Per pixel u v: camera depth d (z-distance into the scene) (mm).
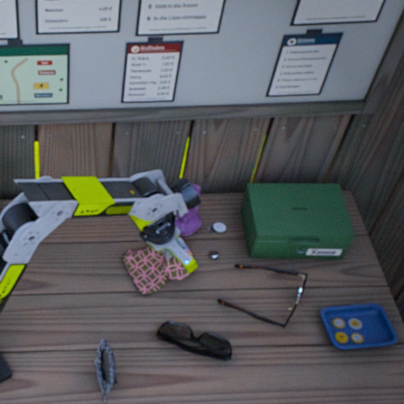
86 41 1431
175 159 1714
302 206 1617
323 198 1631
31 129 1628
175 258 1554
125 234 1682
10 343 1505
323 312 1521
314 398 1426
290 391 1435
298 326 1526
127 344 1501
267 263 1627
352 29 1432
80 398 1427
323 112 1577
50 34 1413
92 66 1477
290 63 1485
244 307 1555
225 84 1524
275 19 1407
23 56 1450
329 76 1518
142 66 1478
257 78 1515
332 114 1583
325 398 1426
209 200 1745
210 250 1651
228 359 1478
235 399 1424
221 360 1477
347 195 1750
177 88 1528
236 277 1604
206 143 1676
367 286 1591
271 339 1507
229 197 1750
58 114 1557
